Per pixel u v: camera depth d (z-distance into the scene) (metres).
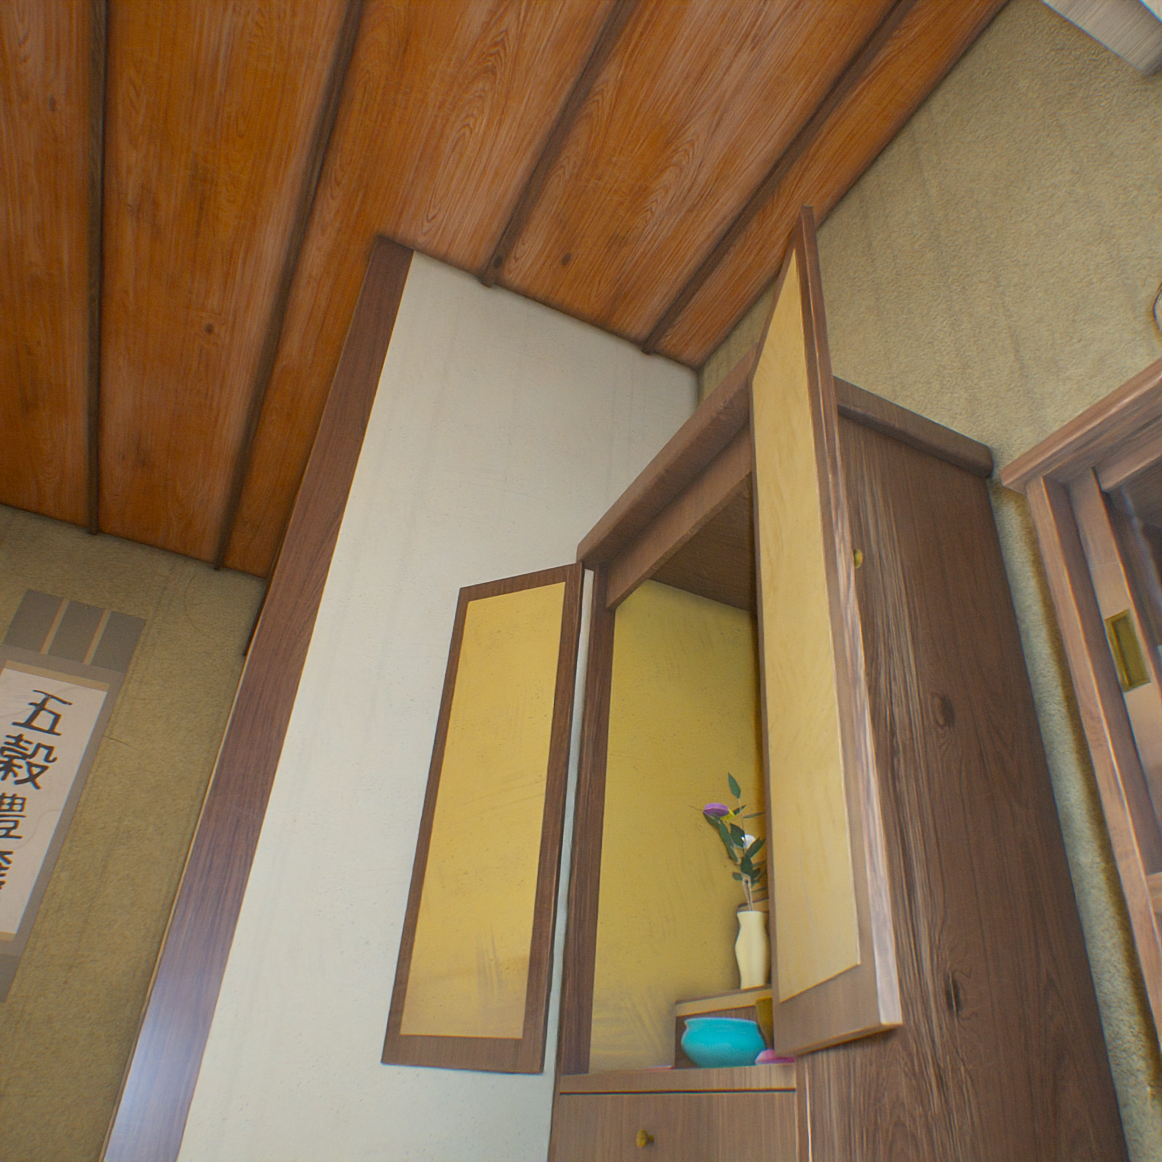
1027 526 1.212
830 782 0.664
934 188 1.647
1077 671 0.655
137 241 2.189
